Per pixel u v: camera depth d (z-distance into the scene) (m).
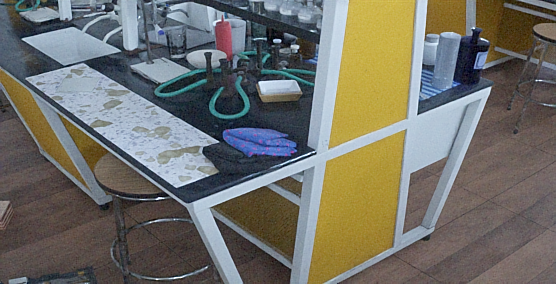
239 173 1.577
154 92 2.002
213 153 1.623
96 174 1.815
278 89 1.967
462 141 2.197
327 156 1.724
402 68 1.731
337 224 1.973
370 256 2.241
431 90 2.015
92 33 2.528
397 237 2.274
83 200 2.701
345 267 2.170
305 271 2.000
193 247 2.425
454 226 2.539
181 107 1.906
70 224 2.546
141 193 1.730
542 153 3.060
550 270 2.281
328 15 1.456
